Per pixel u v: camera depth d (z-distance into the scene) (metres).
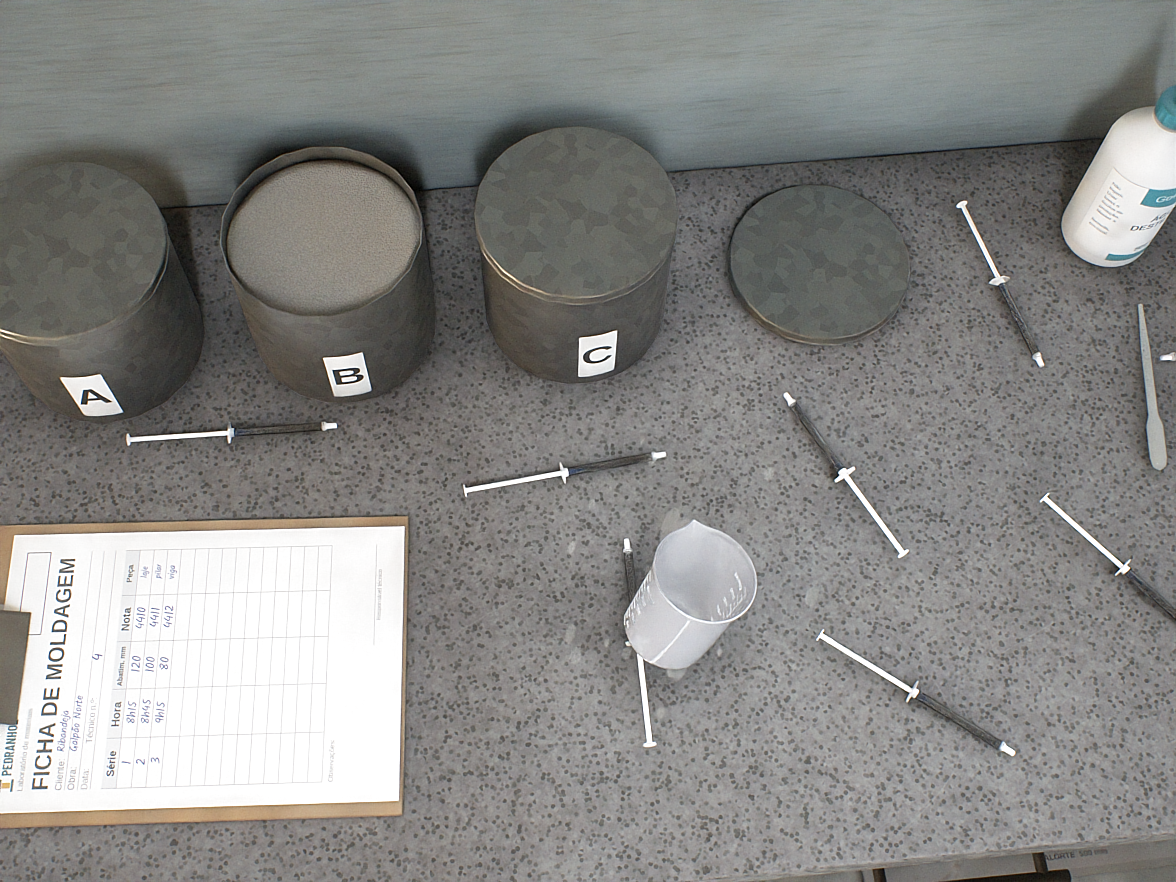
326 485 1.163
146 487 1.159
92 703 1.082
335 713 1.082
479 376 1.205
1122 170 1.153
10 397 1.190
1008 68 1.215
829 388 1.206
